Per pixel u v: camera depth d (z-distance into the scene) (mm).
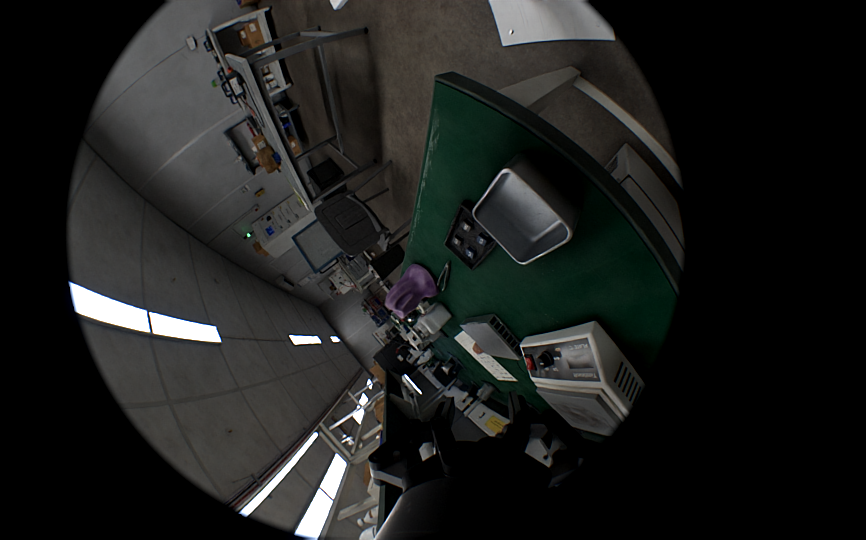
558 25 294
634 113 264
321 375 4607
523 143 126
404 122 1283
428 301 592
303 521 699
